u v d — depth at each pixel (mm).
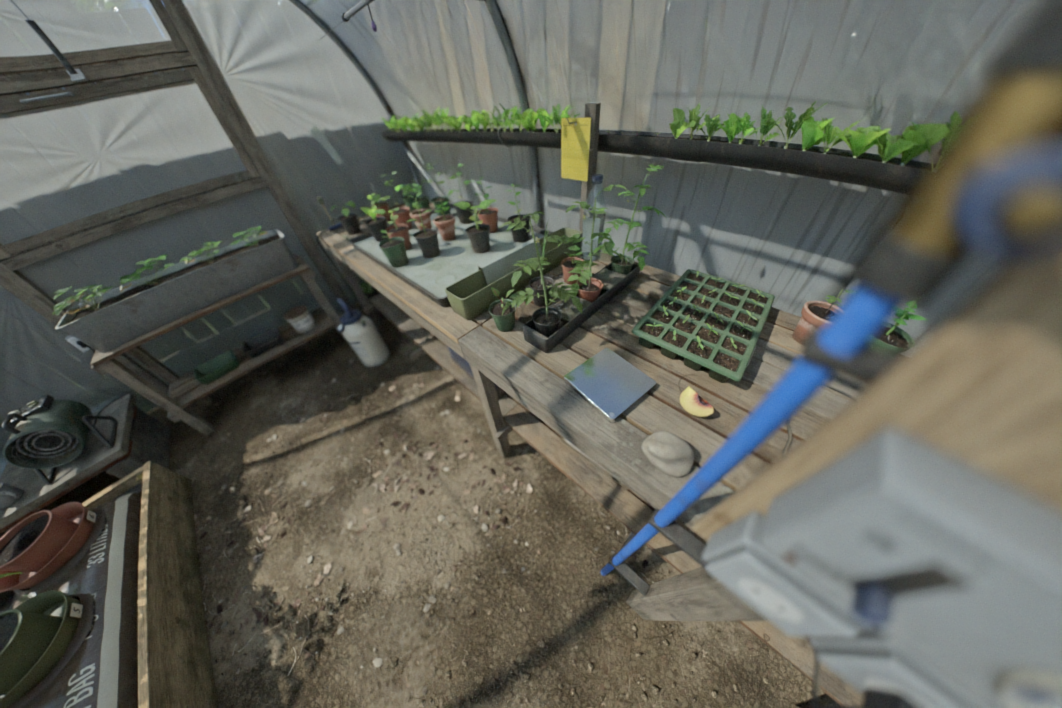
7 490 893
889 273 115
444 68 1464
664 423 515
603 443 496
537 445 1014
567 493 1130
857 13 423
